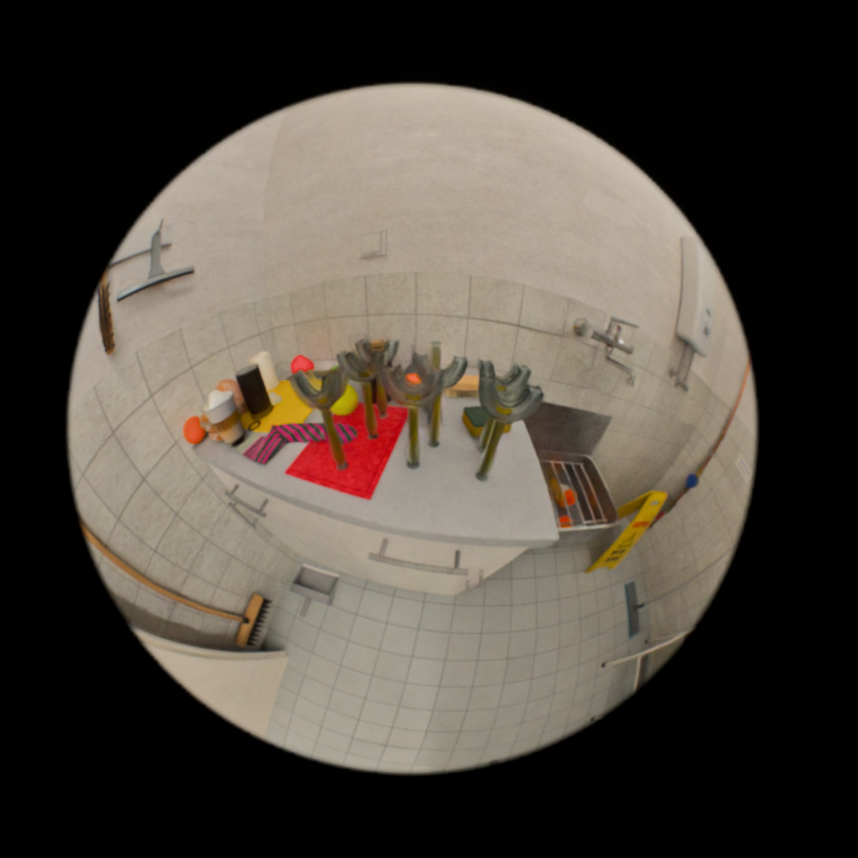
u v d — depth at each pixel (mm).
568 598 616
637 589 433
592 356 458
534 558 867
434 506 266
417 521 248
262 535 639
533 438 690
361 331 587
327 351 649
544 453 720
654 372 376
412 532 241
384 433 388
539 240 311
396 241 401
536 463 323
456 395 521
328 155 171
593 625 416
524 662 396
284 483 286
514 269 390
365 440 371
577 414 583
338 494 278
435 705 273
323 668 401
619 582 550
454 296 475
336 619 637
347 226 375
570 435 641
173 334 226
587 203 156
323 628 584
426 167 223
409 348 597
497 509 257
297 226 365
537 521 233
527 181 188
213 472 431
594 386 513
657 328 285
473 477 306
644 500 523
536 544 221
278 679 253
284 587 715
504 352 541
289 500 276
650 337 322
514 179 197
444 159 194
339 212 341
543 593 687
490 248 369
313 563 868
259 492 349
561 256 318
